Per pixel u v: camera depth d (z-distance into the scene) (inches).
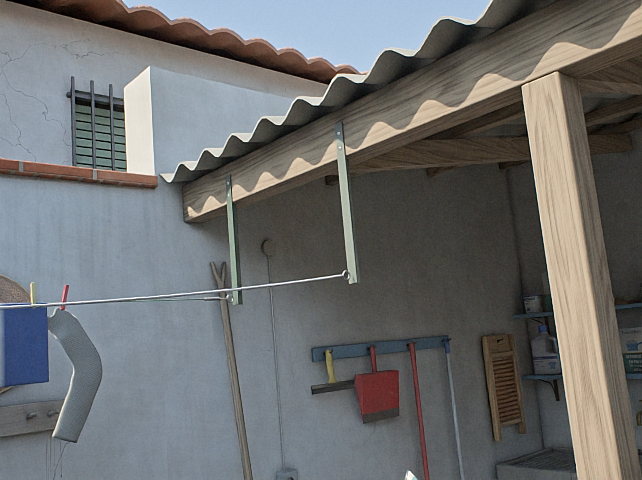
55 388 83.00
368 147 68.99
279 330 108.04
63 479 81.67
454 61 60.33
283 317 109.08
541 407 153.79
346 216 70.73
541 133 53.10
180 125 102.52
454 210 146.28
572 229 50.69
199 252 100.62
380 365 122.07
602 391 48.35
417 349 128.66
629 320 138.76
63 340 70.97
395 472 119.64
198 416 95.48
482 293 147.60
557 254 51.58
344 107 71.96
